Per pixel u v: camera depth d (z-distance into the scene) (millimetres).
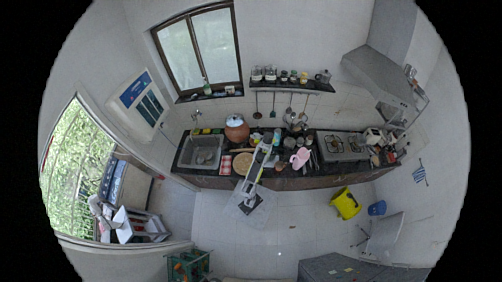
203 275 1081
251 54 715
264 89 971
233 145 1291
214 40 703
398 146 1037
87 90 191
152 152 905
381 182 1381
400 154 905
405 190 792
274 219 1587
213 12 493
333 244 1246
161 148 1035
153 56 622
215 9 469
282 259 1243
